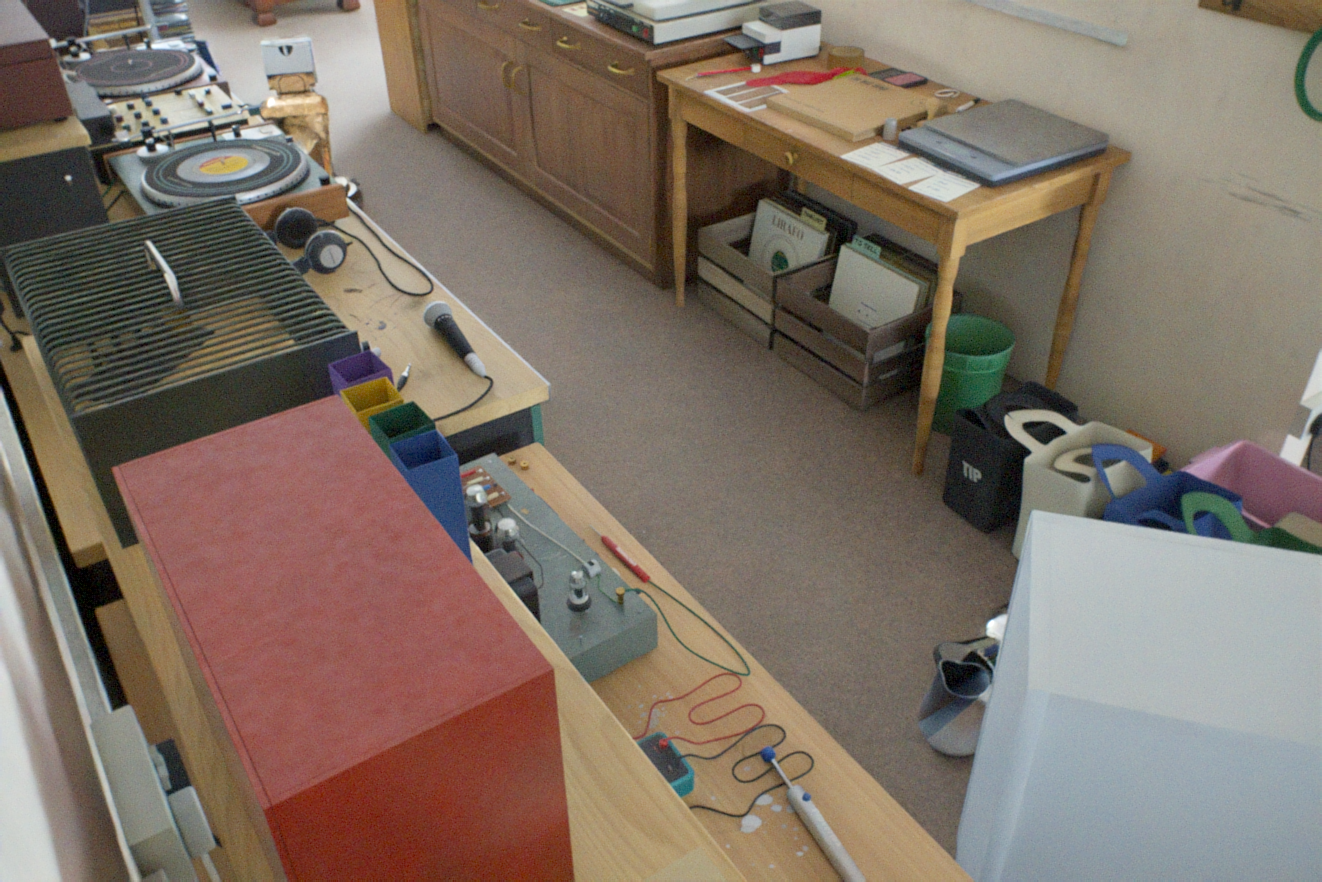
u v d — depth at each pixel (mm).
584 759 759
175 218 1187
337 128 5061
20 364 1824
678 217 3474
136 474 688
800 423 3116
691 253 3747
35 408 1718
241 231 1162
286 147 2296
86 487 1014
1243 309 2603
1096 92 2737
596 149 3750
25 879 395
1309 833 1362
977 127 2716
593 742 771
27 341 1228
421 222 4234
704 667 1345
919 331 3118
